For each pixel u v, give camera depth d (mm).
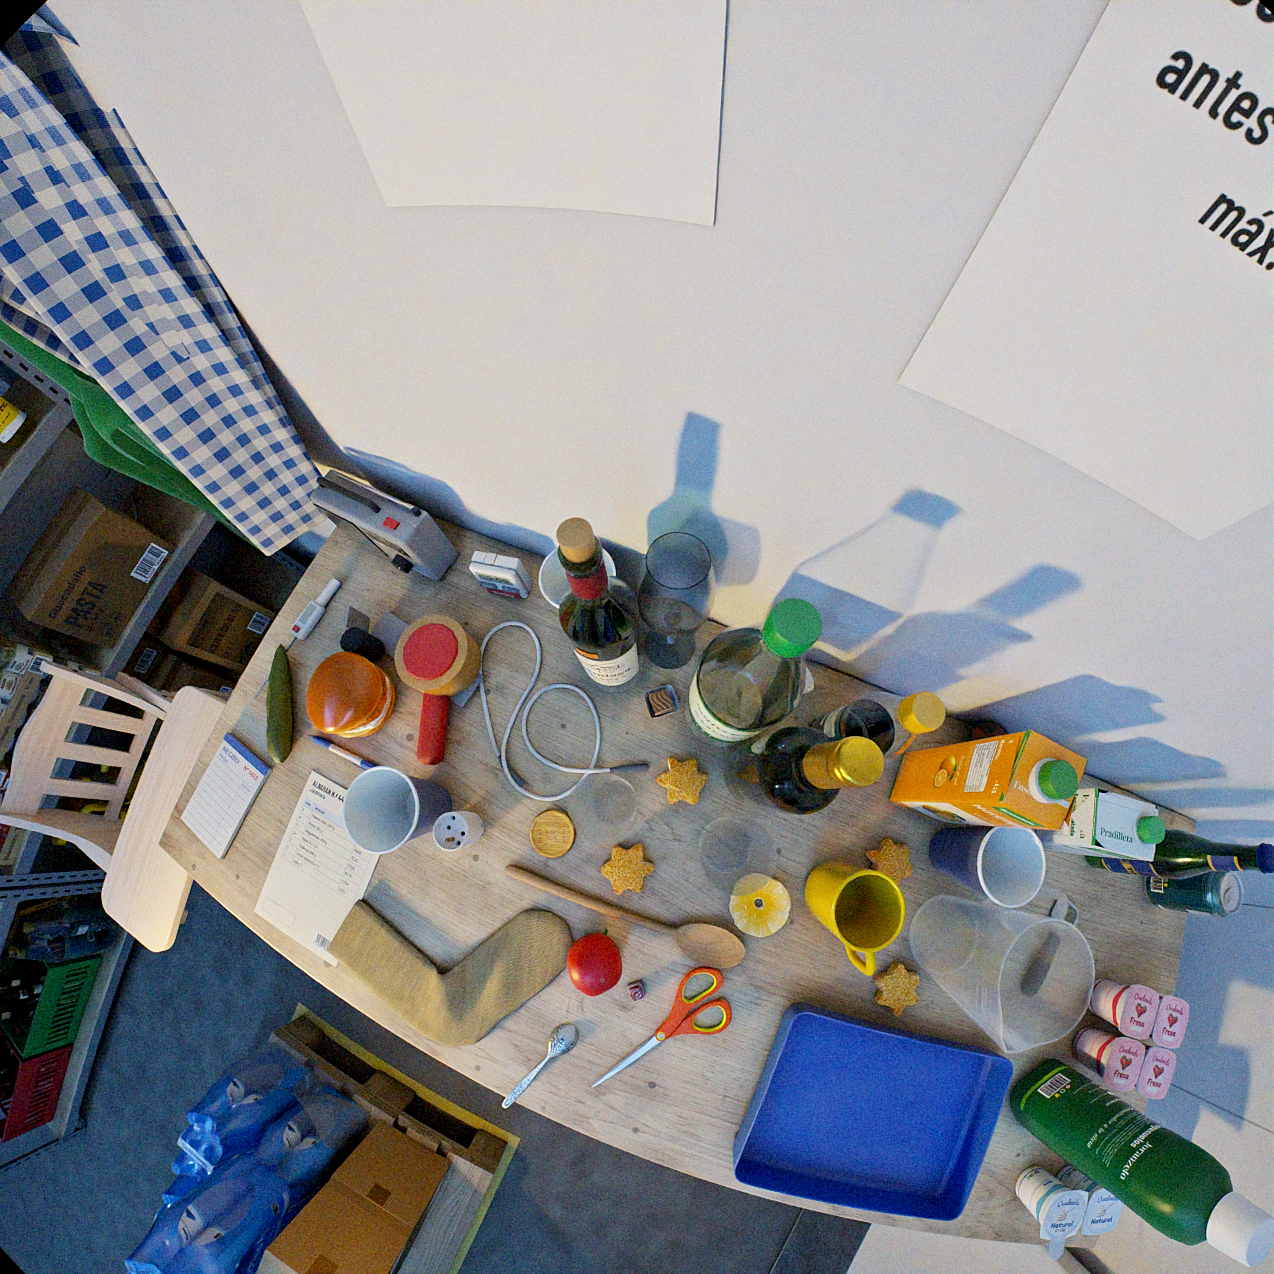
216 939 1182
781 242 168
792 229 161
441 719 529
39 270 196
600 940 429
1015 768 325
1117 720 379
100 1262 675
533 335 272
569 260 213
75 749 696
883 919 416
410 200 198
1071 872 477
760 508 350
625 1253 898
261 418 435
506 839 506
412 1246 791
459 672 514
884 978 438
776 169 141
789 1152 382
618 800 521
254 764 520
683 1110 405
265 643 588
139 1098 955
